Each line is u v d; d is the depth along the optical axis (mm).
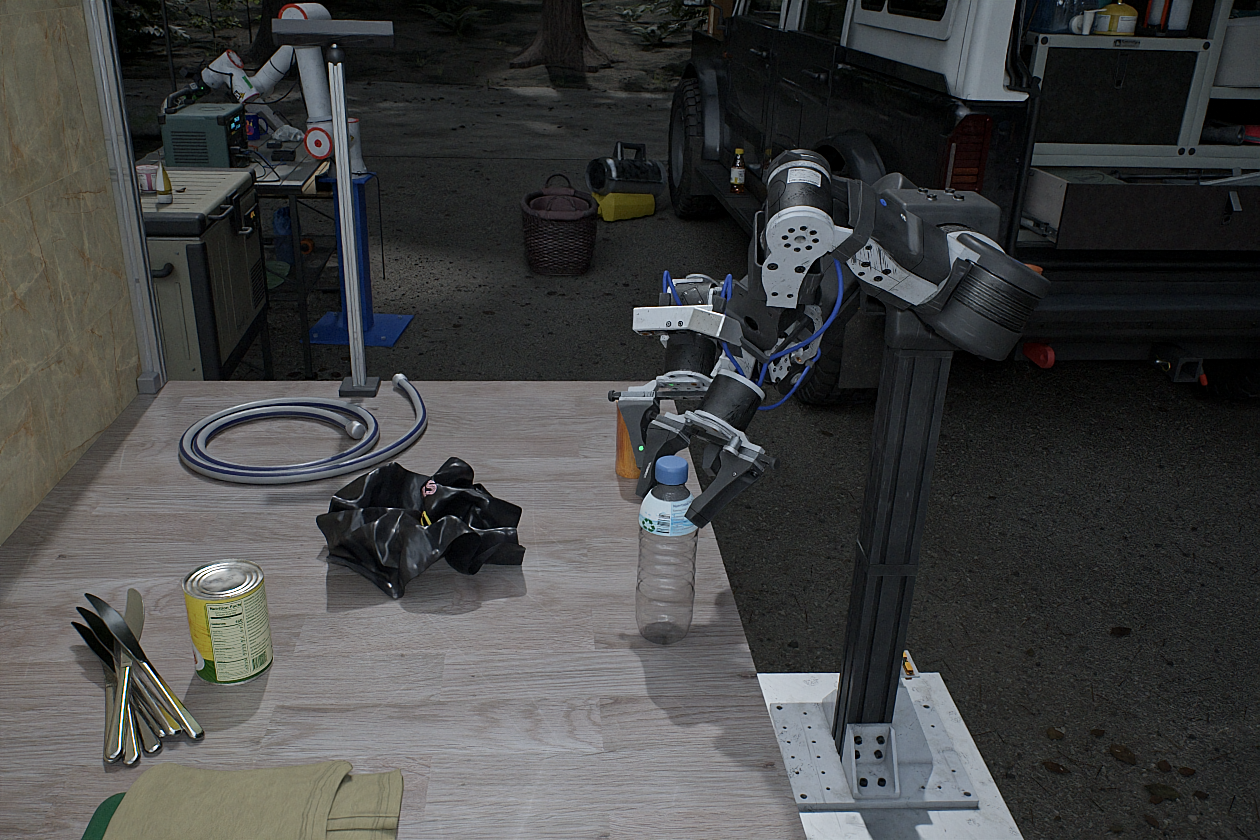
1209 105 3733
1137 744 2220
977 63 2802
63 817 890
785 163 951
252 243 3397
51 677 1056
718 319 1048
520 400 1753
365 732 999
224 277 3055
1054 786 2096
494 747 987
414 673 1083
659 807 925
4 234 1290
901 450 1249
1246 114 3547
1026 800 2058
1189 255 3206
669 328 1128
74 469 1469
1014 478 3362
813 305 1063
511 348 4297
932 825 1344
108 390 1601
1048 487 3313
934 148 2956
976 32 2789
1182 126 3057
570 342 4389
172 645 1111
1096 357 3212
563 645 1136
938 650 2500
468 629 1157
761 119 4936
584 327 4572
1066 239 2893
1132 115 3028
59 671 1066
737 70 5439
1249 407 3995
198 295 2879
